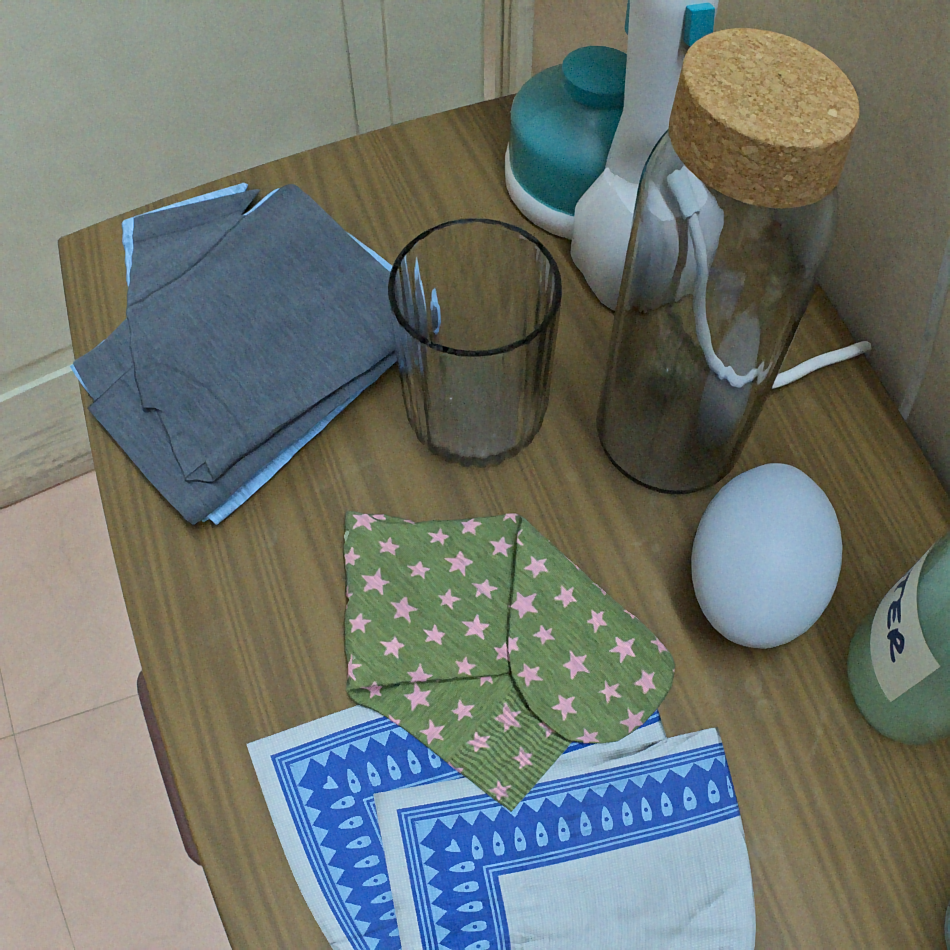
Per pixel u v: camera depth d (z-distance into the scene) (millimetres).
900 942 356
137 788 1080
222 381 449
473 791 386
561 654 407
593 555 436
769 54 276
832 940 359
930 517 443
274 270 475
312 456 458
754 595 371
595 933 356
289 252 478
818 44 439
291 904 369
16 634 1161
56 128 785
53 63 724
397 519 442
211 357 455
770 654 415
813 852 376
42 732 1106
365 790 387
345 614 416
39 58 711
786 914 365
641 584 430
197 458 437
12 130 761
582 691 402
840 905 365
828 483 451
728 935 340
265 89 861
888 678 364
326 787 389
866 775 390
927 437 477
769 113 263
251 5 769
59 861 1035
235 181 534
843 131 261
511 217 520
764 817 384
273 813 385
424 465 455
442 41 893
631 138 419
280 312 465
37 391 1073
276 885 373
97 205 889
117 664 1147
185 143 875
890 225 445
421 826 380
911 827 379
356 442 461
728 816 375
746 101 265
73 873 1030
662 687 405
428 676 403
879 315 484
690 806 380
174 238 507
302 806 386
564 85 458
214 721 403
